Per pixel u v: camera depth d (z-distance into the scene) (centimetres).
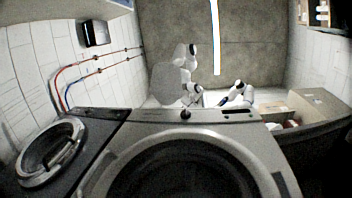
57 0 43.4
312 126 32.1
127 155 31.0
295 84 154.3
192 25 208.9
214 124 43.9
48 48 63.5
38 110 56.2
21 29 36.9
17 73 39.2
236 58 213.0
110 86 146.3
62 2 48.7
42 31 55.3
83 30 97.5
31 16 38.4
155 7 208.6
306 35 103.9
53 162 27.1
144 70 257.0
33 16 40.1
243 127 38.0
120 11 112.6
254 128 35.9
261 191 15.1
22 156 26.4
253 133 34.1
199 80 254.2
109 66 137.2
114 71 155.0
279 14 145.0
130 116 58.4
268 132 32.0
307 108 72.7
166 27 222.3
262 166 19.6
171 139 35.5
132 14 200.7
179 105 214.2
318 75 90.4
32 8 32.8
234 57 213.4
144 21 226.2
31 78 50.9
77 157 35.5
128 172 27.9
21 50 40.4
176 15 207.4
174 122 48.6
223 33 200.1
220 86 247.4
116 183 24.2
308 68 113.5
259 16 163.5
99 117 61.7
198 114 50.8
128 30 189.6
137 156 31.5
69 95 86.6
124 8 106.9
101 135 47.3
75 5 61.6
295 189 12.6
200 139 33.2
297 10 89.4
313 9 59.8
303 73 128.3
